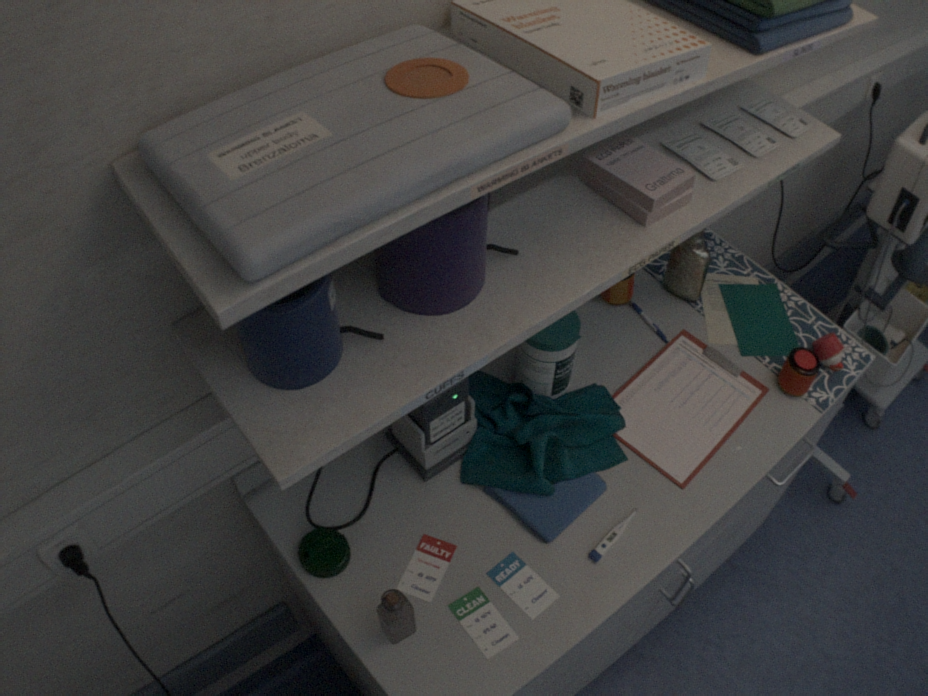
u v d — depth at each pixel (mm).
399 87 741
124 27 647
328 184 639
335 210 620
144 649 1410
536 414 1342
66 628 1191
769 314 1545
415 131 691
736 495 1270
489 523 1245
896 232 1472
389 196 645
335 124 702
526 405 1358
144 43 675
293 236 603
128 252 834
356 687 1906
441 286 916
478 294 980
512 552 1209
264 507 1260
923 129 1326
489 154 694
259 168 658
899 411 2476
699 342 1491
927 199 1360
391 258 895
